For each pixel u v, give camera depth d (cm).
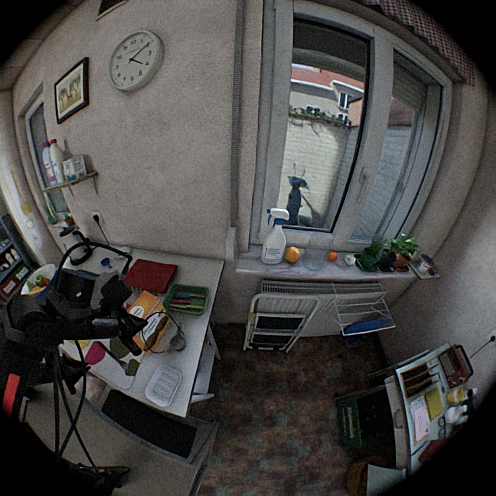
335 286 78.0
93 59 21.9
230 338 120.9
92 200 66.1
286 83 36.1
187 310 54.0
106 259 71.4
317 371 92.3
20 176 48.8
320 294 73.1
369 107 35.0
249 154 49.2
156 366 35.1
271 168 55.4
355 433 34.3
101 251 78.1
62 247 104.4
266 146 52.7
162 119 43.0
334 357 100.1
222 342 117.3
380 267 63.0
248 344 108.5
